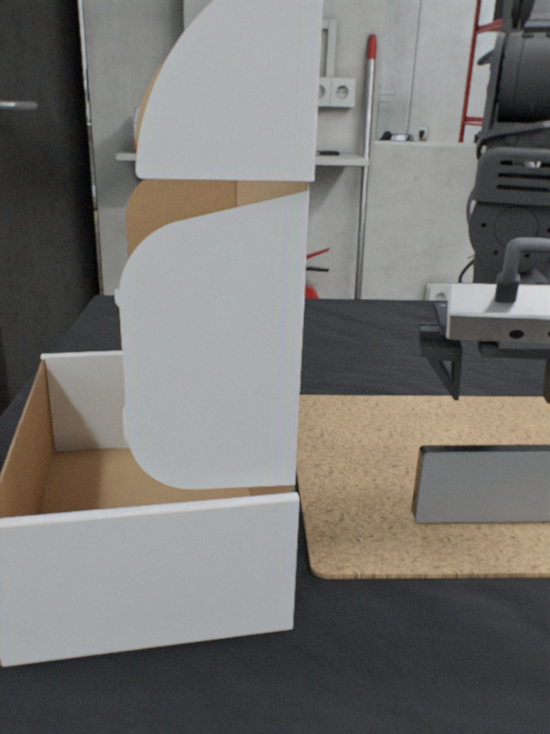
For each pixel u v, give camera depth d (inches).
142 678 15.41
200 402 14.37
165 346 13.70
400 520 21.37
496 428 27.83
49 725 14.18
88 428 24.91
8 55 55.90
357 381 32.63
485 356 18.57
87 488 22.77
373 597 18.19
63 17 71.36
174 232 12.86
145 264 12.97
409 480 23.71
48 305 68.02
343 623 17.24
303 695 15.09
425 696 15.16
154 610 15.82
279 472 15.52
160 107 11.46
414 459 25.15
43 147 65.50
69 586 15.08
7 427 27.01
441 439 26.75
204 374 14.14
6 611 14.99
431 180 83.57
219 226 13.01
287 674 15.63
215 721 14.38
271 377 14.53
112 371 24.24
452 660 16.17
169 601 15.81
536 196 14.92
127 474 23.71
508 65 16.43
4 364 56.57
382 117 211.42
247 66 11.62
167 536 15.09
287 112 12.12
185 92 11.49
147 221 22.36
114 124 77.65
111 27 73.78
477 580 18.97
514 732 14.34
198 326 13.70
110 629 15.78
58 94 70.09
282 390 14.71
